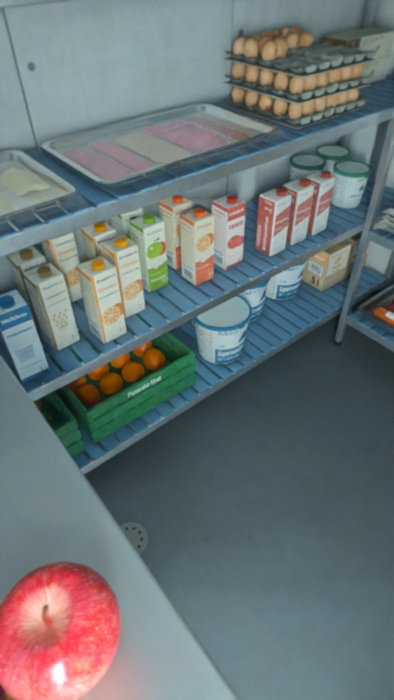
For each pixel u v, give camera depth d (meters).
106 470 1.511
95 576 0.313
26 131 1.124
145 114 1.303
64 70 1.106
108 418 1.360
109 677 0.318
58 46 1.070
